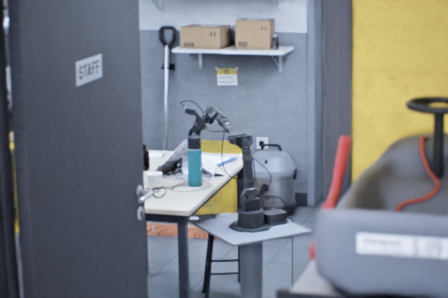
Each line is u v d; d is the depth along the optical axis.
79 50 3.615
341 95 2.760
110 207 3.950
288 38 7.605
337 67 2.748
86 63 3.672
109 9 3.848
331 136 2.790
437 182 2.459
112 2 3.872
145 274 4.341
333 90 2.763
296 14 7.551
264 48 7.414
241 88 7.787
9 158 3.275
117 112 3.974
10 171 3.285
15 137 3.269
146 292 4.361
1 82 3.177
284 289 2.078
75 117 3.611
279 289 2.079
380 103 2.747
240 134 5.365
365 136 2.777
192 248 6.891
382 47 2.716
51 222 3.464
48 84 3.396
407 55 2.700
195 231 7.096
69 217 3.600
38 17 3.300
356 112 2.772
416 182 2.490
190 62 7.863
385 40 2.710
